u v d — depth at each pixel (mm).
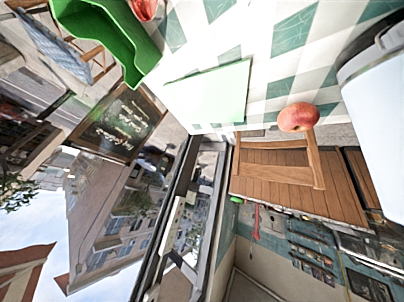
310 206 1021
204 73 209
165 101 334
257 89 215
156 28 170
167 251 536
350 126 900
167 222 575
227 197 1667
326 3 107
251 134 1438
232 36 153
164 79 259
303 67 161
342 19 113
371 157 109
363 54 109
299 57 152
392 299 1460
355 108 119
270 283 2130
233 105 260
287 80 184
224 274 1672
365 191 878
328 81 167
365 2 100
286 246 2270
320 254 1919
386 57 95
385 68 96
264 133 1337
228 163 1763
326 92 181
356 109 118
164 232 553
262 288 2118
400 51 89
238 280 2173
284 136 1281
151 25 168
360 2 101
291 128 209
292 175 469
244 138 1588
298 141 501
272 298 1958
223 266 1587
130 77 210
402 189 89
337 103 192
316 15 116
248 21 135
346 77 124
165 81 263
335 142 1119
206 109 302
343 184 975
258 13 127
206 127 405
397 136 91
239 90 219
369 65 105
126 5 150
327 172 1074
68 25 141
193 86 244
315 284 1857
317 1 108
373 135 105
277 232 2450
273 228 2521
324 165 1112
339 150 1184
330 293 1740
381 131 99
